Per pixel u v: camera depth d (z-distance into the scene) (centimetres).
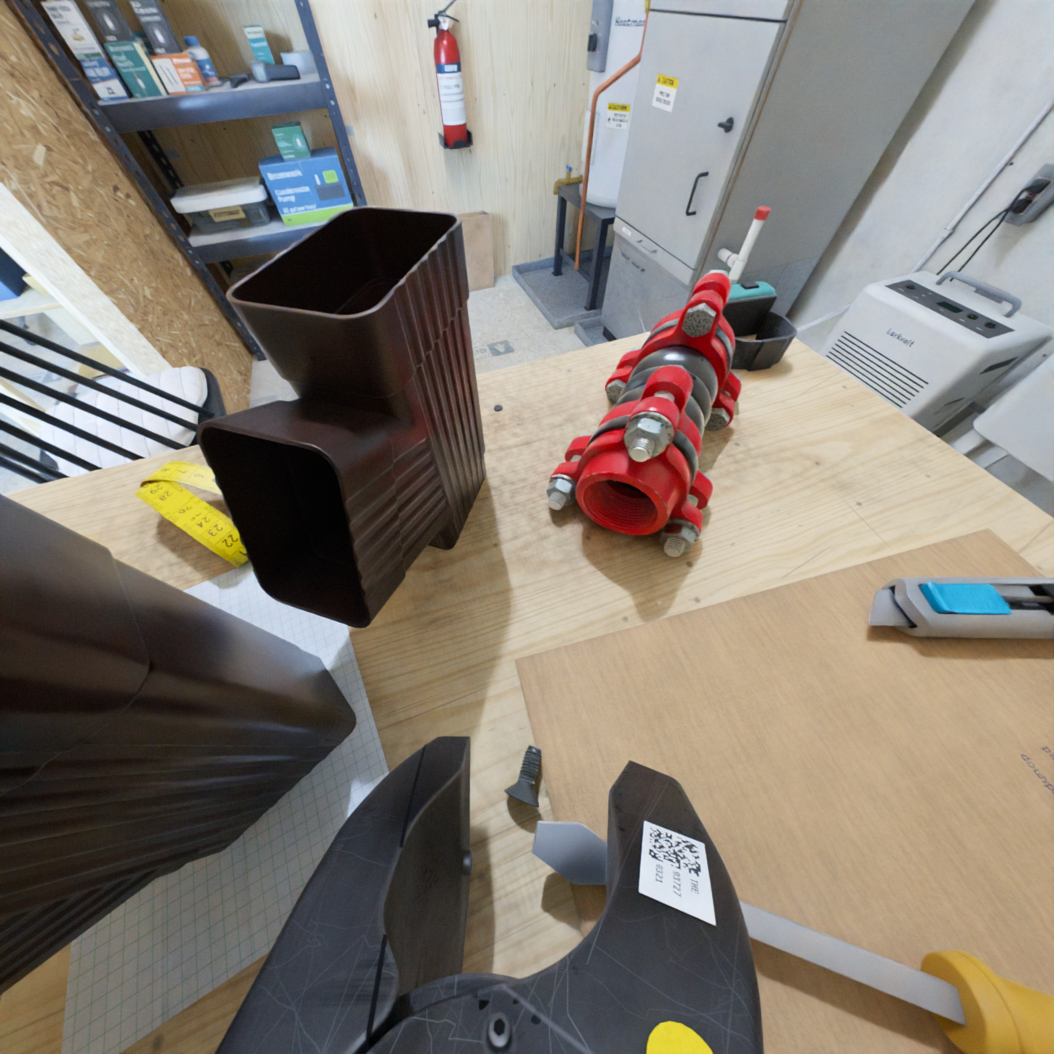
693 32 95.3
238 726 10.3
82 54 109.6
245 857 15.0
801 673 17.7
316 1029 5.2
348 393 12.8
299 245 13.1
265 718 11.2
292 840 15.2
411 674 18.8
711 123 98.0
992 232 91.7
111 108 114.5
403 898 8.2
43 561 7.0
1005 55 89.7
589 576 21.4
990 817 14.6
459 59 147.5
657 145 116.4
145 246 126.4
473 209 196.3
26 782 6.6
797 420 27.8
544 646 19.3
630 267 148.9
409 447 14.1
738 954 6.2
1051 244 91.6
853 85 91.8
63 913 9.9
